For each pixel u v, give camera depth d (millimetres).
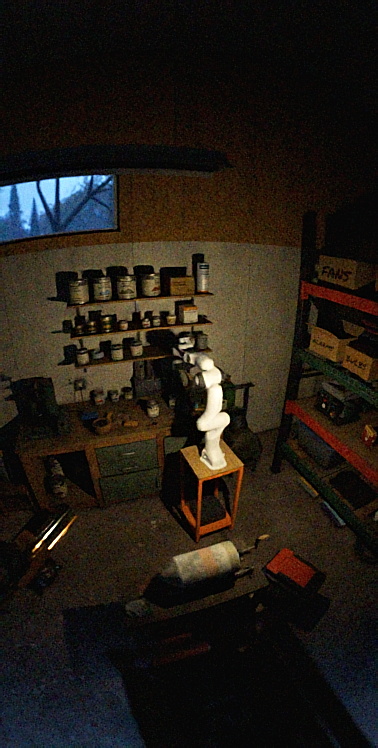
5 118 1608
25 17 690
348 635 1448
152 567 1604
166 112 2046
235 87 2050
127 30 1243
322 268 2260
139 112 1982
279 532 2513
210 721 350
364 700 887
